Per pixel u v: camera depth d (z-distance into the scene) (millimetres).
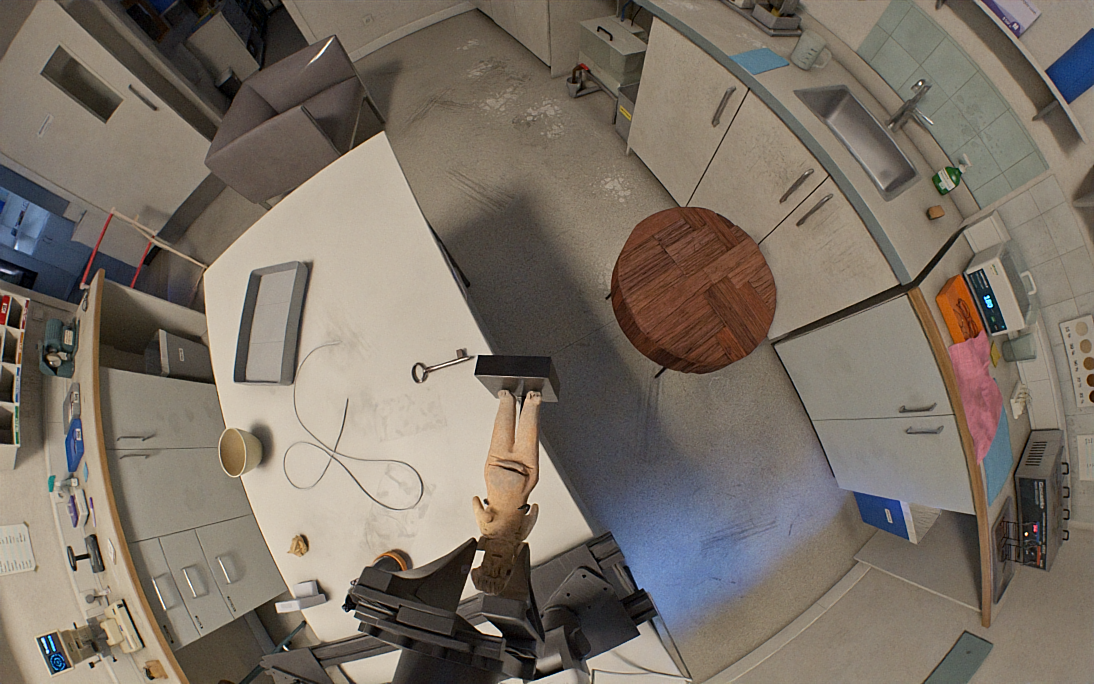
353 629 481
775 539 1311
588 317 1489
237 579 964
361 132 1725
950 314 518
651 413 1421
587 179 1602
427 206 1602
